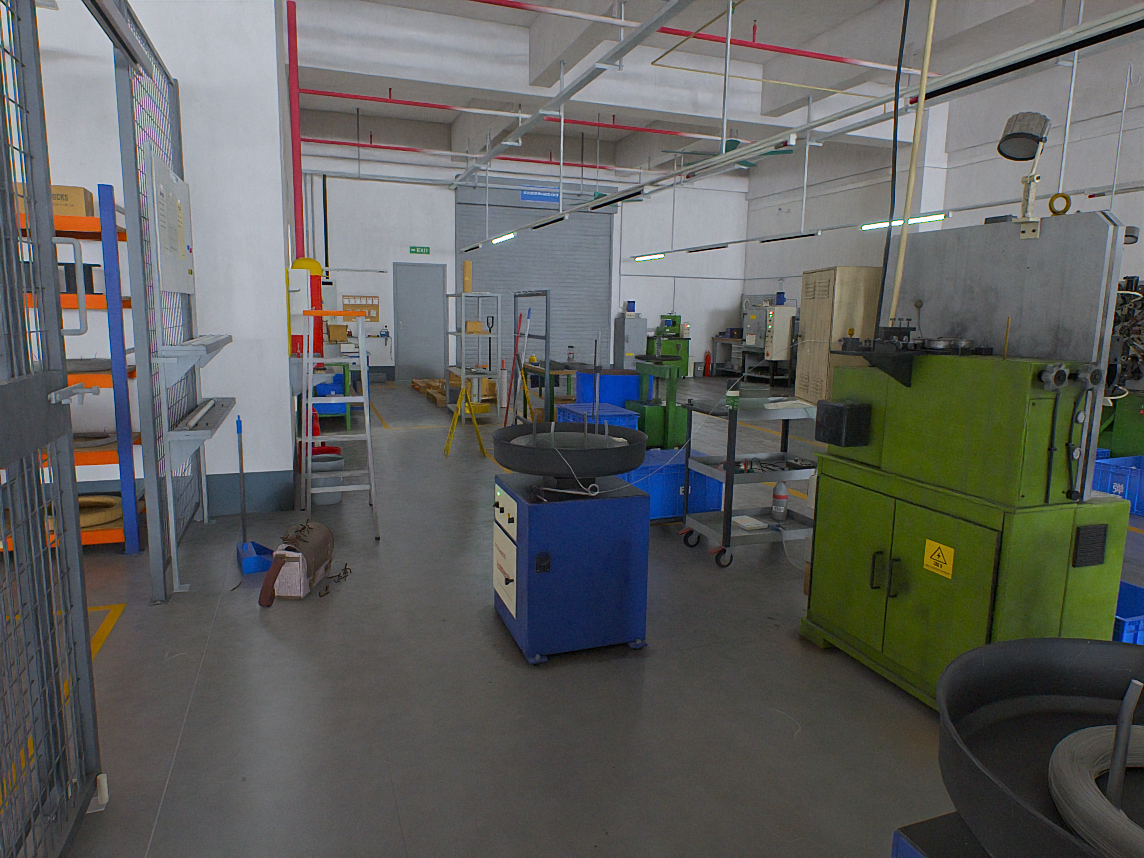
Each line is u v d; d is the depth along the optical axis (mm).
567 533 2695
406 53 7887
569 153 13542
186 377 4166
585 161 13671
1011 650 1109
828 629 2867
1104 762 953
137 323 3026
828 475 2888
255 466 4580
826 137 8548
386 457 6400
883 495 2552
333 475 4634
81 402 1850
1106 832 799
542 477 3042
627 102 8830
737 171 14804
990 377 2156
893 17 7315
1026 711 1113
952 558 2284
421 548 3998
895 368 2409
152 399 3108
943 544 2315
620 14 6341
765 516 4276
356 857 1747
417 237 12908
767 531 3981
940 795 2013
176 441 3264
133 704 2393
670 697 2499
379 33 7765
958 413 2266
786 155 13741
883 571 2563
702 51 8949
